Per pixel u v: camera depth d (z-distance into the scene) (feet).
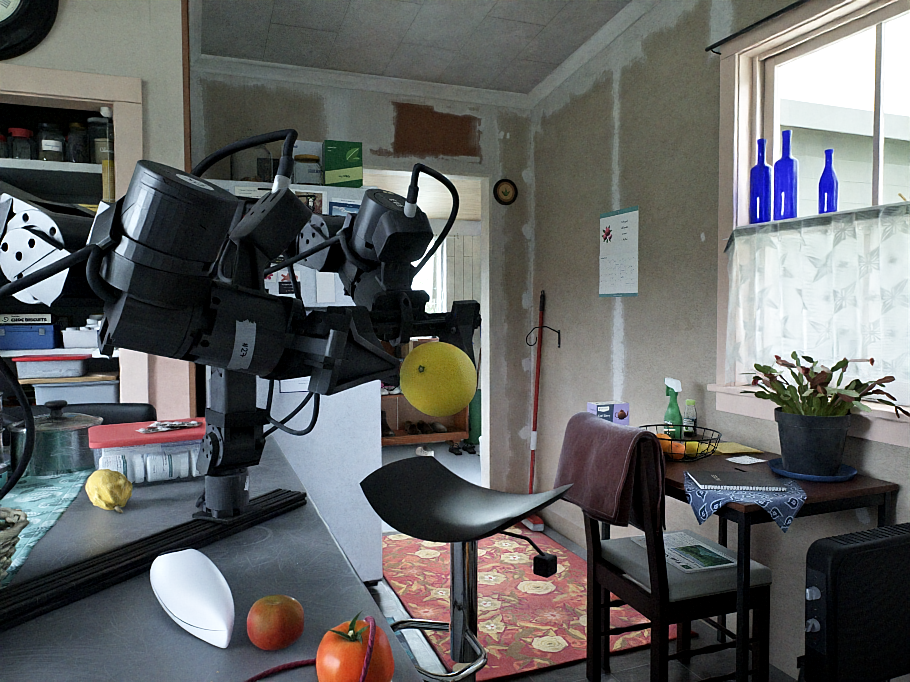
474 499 5.296
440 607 8.918
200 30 9.542
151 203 1.260
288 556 2.852
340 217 2.559
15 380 1.889
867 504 5.980
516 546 11.177
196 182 1.351
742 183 7.854
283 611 2.049
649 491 5.926
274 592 2.491
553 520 12.070
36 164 7.389
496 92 12.086
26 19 6.649
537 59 10.975
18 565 2.758
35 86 6.769
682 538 7.196
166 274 1.290
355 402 9.247
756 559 7.685
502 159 12.379
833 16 6.740
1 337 7.743
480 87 11.938
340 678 1.730
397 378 1.849
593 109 10.619
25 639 2.145
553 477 12.040
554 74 11.439
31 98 6.885
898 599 5.245
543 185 12.178
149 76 7.197
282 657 2.028
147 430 4.141
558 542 11.431
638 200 9.592
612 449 6.074
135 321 1.307
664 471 5.996
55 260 1.324
